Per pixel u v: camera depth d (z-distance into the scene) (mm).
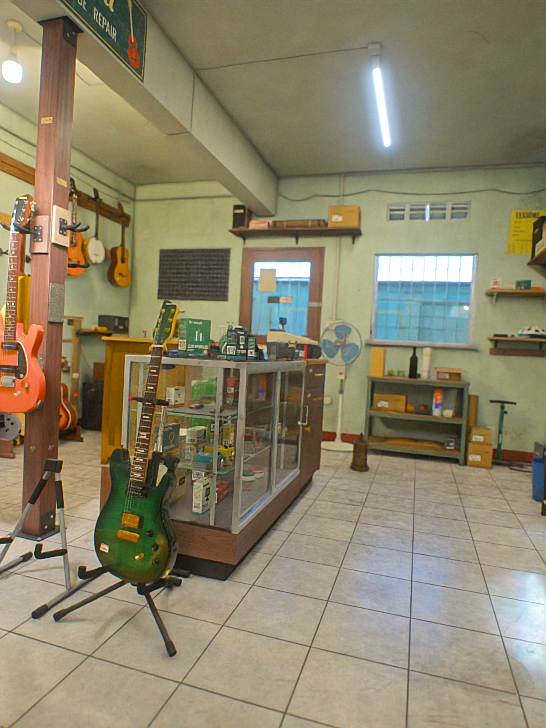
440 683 1375
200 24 2792
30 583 1811
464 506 3086
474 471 4079
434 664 1462
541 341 4351
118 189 5451
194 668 1386
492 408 4615
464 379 4688
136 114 3958
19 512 2538
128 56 2561
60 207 2232
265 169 4832
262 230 5029
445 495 3312
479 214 4624
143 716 1192
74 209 4518
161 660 1413
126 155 4849
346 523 2661
